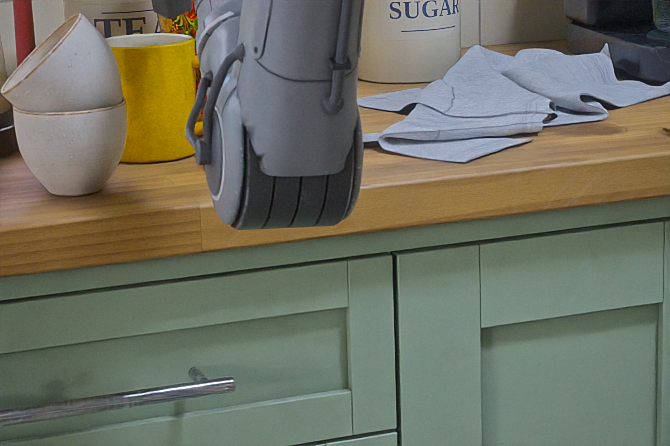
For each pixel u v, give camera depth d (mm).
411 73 1696
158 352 1266
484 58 1705
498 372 1369
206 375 1283
